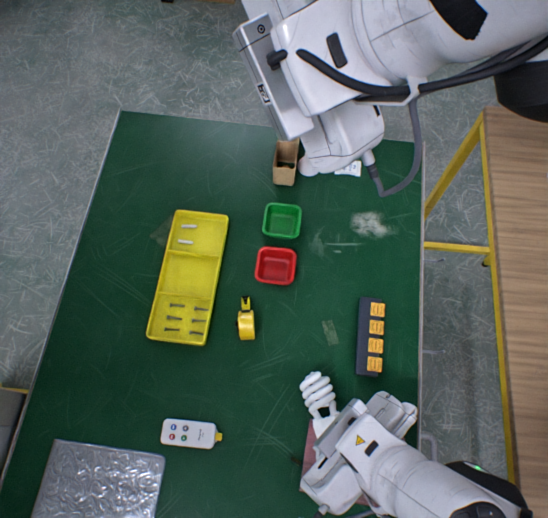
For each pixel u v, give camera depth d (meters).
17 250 1.741
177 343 0.821
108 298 0.852
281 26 0.283
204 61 2.087
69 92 2.020
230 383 0.795
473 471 0.528
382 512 0.553
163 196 0.931
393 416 0.653
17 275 1.704
